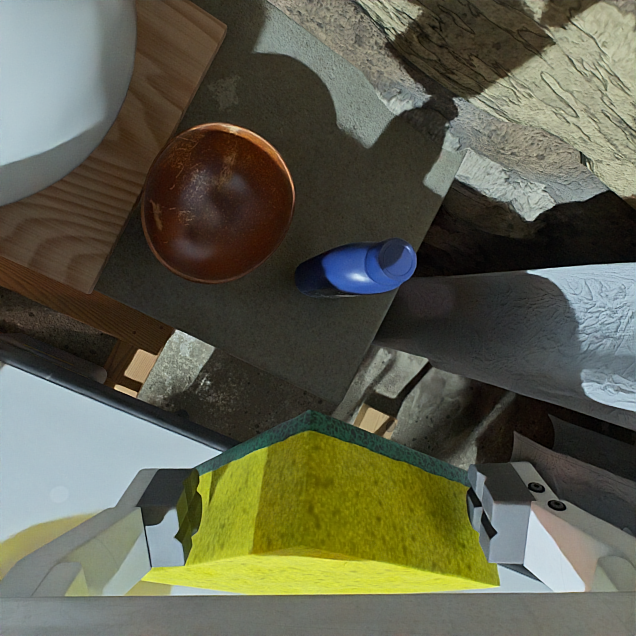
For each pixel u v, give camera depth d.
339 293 0.360
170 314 0.404
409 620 0.062
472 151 0.481
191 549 0.117
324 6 0.385
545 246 0.587
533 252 0.633
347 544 0.090
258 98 0.414
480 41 0.326
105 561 0.094
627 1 0.272
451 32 0.329
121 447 0.230
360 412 1.078
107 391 0.232
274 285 0.428
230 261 0.392
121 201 0.374
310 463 0.095
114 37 0.229
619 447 0.961
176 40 0.378
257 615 0.064
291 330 0.436
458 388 1.162
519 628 0.060
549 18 0.288
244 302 0.422
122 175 0.373
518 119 0.383
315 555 0.091
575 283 0.480
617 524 0.810
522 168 0.468
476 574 0.111
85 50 0.210
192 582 0.143
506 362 0.553
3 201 0.259
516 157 0.443
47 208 0.359
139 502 0.102
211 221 0.403
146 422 0.233
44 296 0.853
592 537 0.086
